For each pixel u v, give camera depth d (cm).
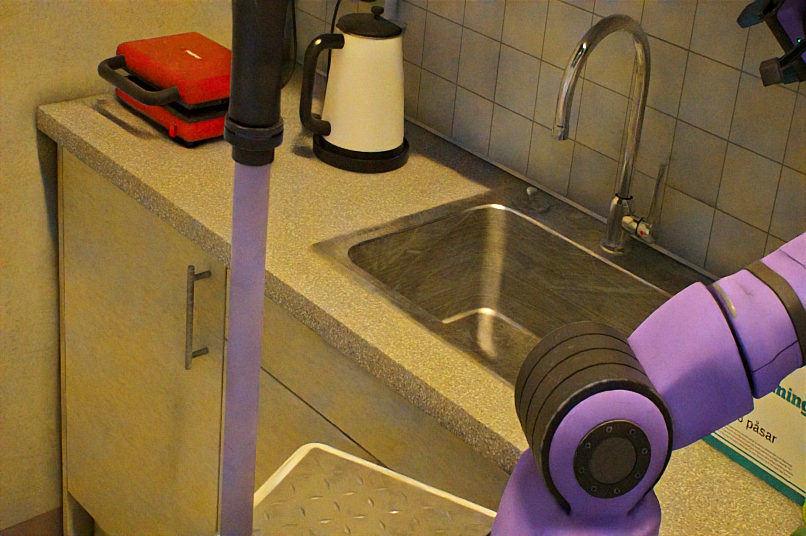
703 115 204.2
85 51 248.2
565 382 115.0
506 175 237.6
